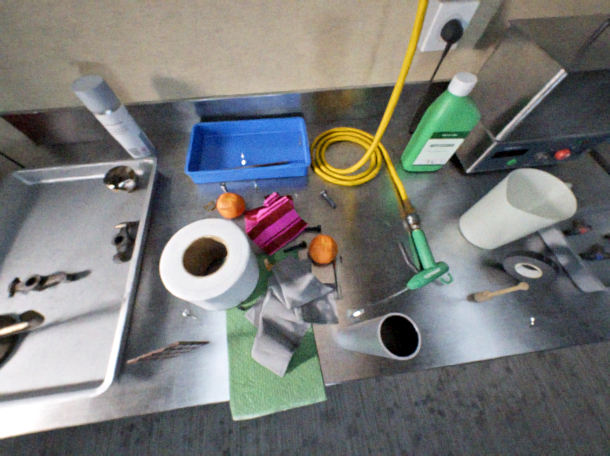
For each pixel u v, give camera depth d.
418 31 0.334
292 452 1.030
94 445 1.037
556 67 0.387
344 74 0.600
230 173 0.572
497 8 0.514
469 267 0.497
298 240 0.524
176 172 0.613
